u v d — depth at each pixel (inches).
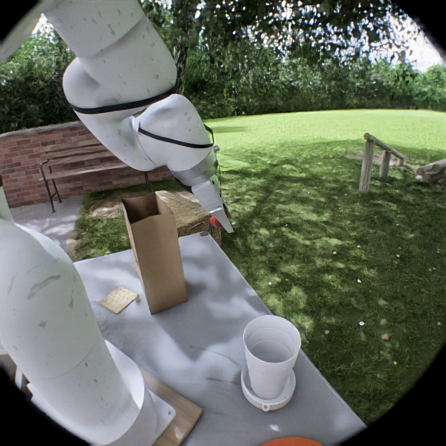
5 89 119.28
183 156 12.35
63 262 6.53
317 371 12.65
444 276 53.26
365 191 108.50
